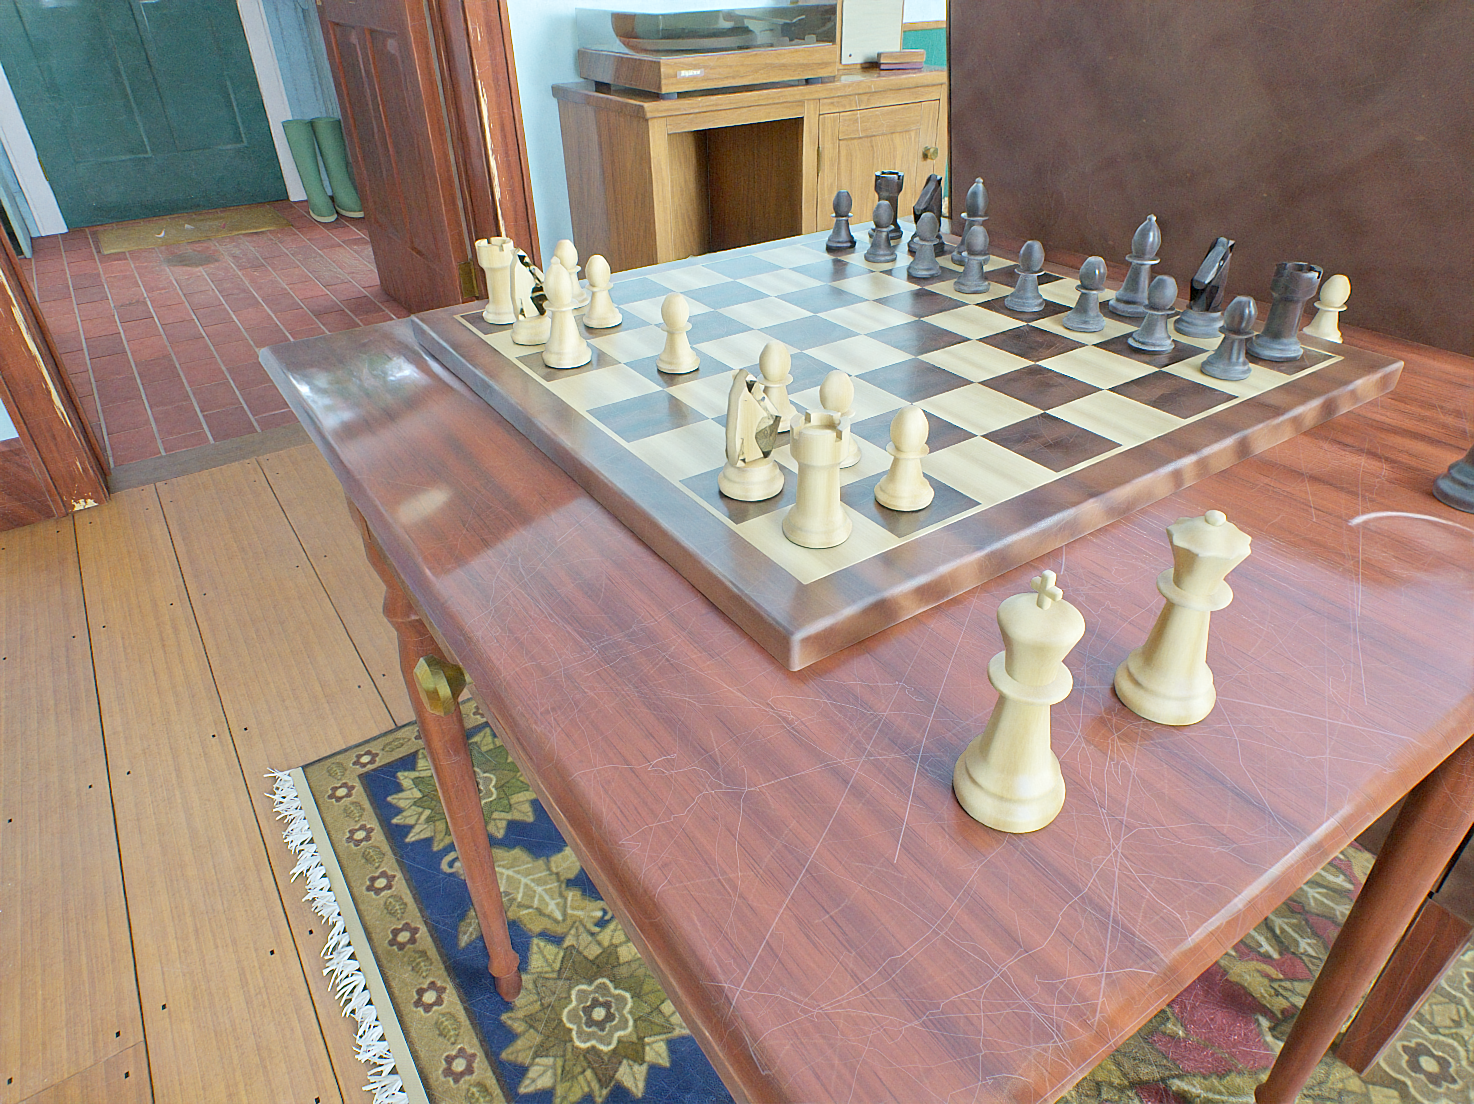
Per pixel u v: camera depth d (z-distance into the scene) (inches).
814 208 83.12
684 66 69.91
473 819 32.82
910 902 9.71
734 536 14.57
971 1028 8.57
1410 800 24.87
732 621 13.84
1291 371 19.61
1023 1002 8.77
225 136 161.57
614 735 11.87
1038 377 19.62
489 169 81.66
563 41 80.77
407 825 46.92
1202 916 9.53
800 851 10.29
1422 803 24.41
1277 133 25.17
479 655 13.41
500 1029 37.90
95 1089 36.51
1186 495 16.70
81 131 150.47
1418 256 23.69
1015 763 10.17
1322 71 23.62
